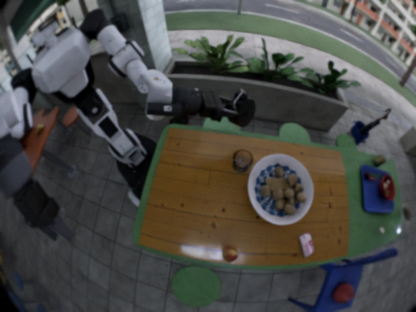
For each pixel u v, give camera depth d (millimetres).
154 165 726
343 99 1343
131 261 1067
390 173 659
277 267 501
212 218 611
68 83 423
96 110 680
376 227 508
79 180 1420
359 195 619
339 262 979
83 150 1615
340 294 482
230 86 1446
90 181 1423
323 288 619
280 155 660
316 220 583
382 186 562
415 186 1181
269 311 831
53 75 330
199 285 687
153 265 1070
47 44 248
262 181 665
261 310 846
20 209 105
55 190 1326
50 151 1608
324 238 537
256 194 621
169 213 618
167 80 407
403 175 1336
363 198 607
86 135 1727
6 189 72
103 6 693
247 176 697
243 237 571
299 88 1467
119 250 1106
